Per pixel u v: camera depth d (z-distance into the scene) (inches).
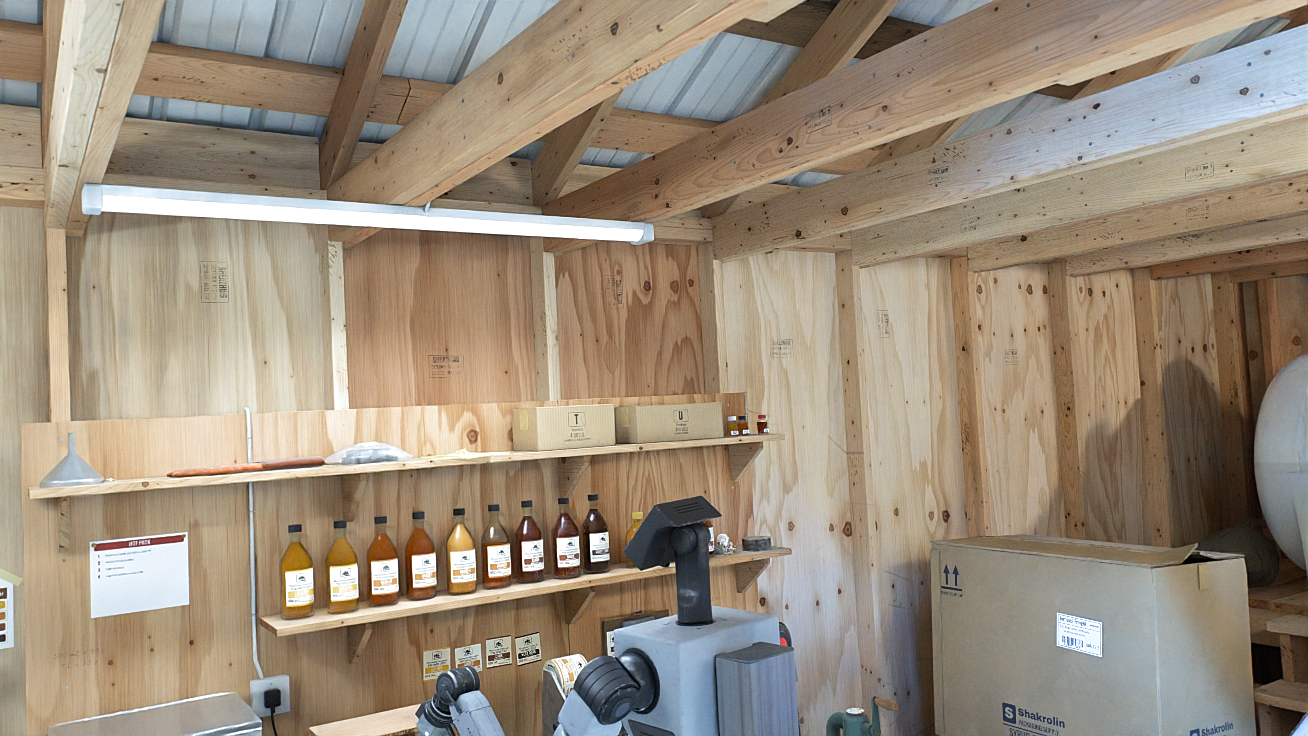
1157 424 182.88
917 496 152.45
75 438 89.93
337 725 93.72
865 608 142.62
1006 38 62.37
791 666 75.85
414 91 102.96
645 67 55.75
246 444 97.55
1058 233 143.32
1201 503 193.78
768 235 120.67
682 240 128.49
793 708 75.67
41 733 87.18
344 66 99.41
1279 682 148.30
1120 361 182.86
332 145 101.41
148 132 97.03
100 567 90.26
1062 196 114.87
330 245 103.74
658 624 80.25
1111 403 180.53
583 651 115.70
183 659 93.39
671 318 130.27
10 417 90.80
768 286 139.45
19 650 90.03
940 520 154.80
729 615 82.28
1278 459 156.23
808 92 77.73
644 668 75.35
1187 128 77.88
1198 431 194.95
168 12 89.13
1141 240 133.41
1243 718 118.52
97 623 89.91
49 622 87.99
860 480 142.95
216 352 100.35
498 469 111.52
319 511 100.81
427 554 101.36
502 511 111.44
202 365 99.58
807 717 137.97
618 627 117.63
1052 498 169.76
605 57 55.12
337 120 99.69
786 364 140.25
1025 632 124.32
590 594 109.92
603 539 112.03
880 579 147.14
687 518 79.29
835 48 110.40
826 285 145.33
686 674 74.13
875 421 148.78
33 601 87.47
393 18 87.06
